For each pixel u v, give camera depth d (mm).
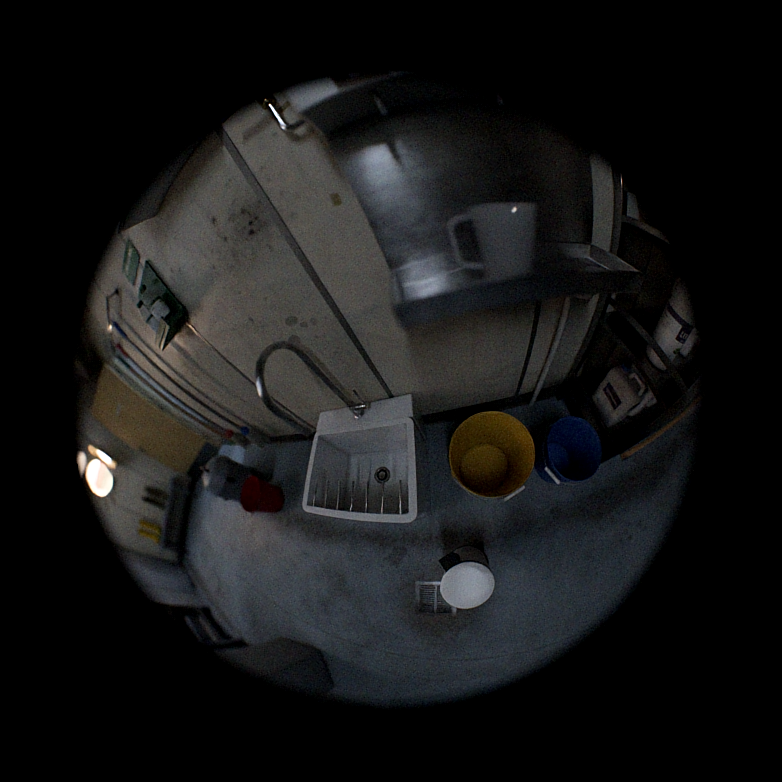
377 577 597
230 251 283
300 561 732
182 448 1392
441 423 973
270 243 296
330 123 82
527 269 274
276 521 944
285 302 436
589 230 171
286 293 414
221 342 527
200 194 124
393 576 583
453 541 607
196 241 221
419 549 635
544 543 429
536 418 759
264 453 1384
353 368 662
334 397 817
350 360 629
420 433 846
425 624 382
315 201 237
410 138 129
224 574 712
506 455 724
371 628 413
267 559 772
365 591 560
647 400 268
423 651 275
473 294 232
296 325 503
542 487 574
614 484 370
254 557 796
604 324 326
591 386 569
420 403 844
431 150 147
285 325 500
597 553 252
